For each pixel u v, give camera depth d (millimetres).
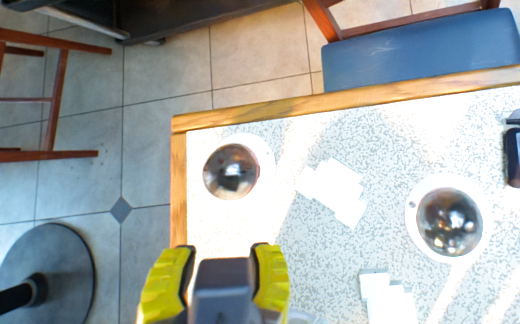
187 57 1394
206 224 464
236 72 1337
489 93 426
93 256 1303
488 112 422
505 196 400
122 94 1420
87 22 1115
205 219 466
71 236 1315
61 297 1261
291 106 473
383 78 725
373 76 730
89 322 1255
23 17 1611
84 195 1362
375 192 429
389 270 409
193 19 1237
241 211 458
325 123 459
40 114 1482
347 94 461
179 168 487
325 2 679
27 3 911
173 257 214
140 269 1256
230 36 1374
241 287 139
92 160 1386
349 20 1287
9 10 1638
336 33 776
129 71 1435
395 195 424
